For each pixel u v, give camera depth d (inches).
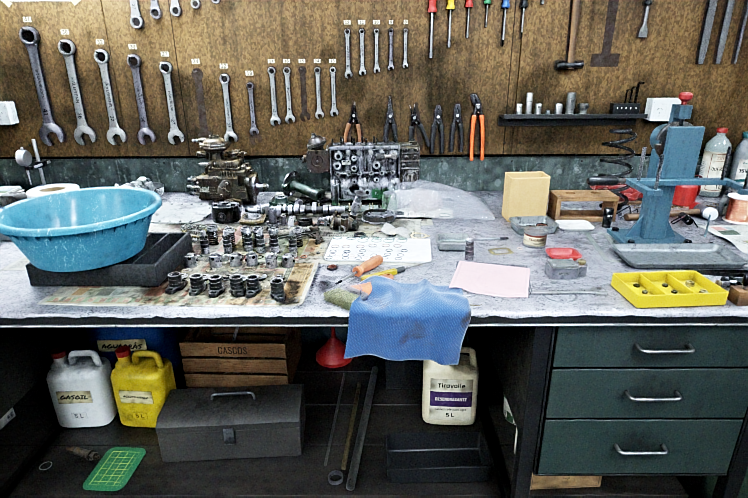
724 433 52.08
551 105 77.38
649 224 60.27
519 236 63.46
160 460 67.02
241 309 46.55
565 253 57.70
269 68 74.35
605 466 53.74
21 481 63.94
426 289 48.25
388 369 79.27
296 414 66.10
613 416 51.38
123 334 77.75
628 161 81.13
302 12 72.92
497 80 76.13
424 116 78.10
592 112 77.72
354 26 73.55
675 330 47.74
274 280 48.76
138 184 73.28
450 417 72.11
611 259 56.61
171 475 64.68
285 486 62.96
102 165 81.83
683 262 53.69
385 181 76.02
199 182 74.42
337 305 46.86
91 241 46.93
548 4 72.35
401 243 60.89
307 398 78.52
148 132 78.43
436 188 82.91
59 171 82.23
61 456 67.78
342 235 64.00
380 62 75.31
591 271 53.69
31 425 73.33
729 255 56.43
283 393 69.66
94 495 61.96
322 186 82.89
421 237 63.35
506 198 68.80
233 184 73.96
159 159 81.43
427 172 81.96
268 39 74.24
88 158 81.63
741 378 49.64
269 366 77.95
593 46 74.32
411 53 74.83
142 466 66.09
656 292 47.77
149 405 71.04
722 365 49.11
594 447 52.82
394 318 45.47
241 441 66.20
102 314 46.15
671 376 49.60
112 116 77.64
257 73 75.96
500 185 82.67
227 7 72.74
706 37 73.11
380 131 78.96
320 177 82.35
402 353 47.00
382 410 75.85
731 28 73.35
